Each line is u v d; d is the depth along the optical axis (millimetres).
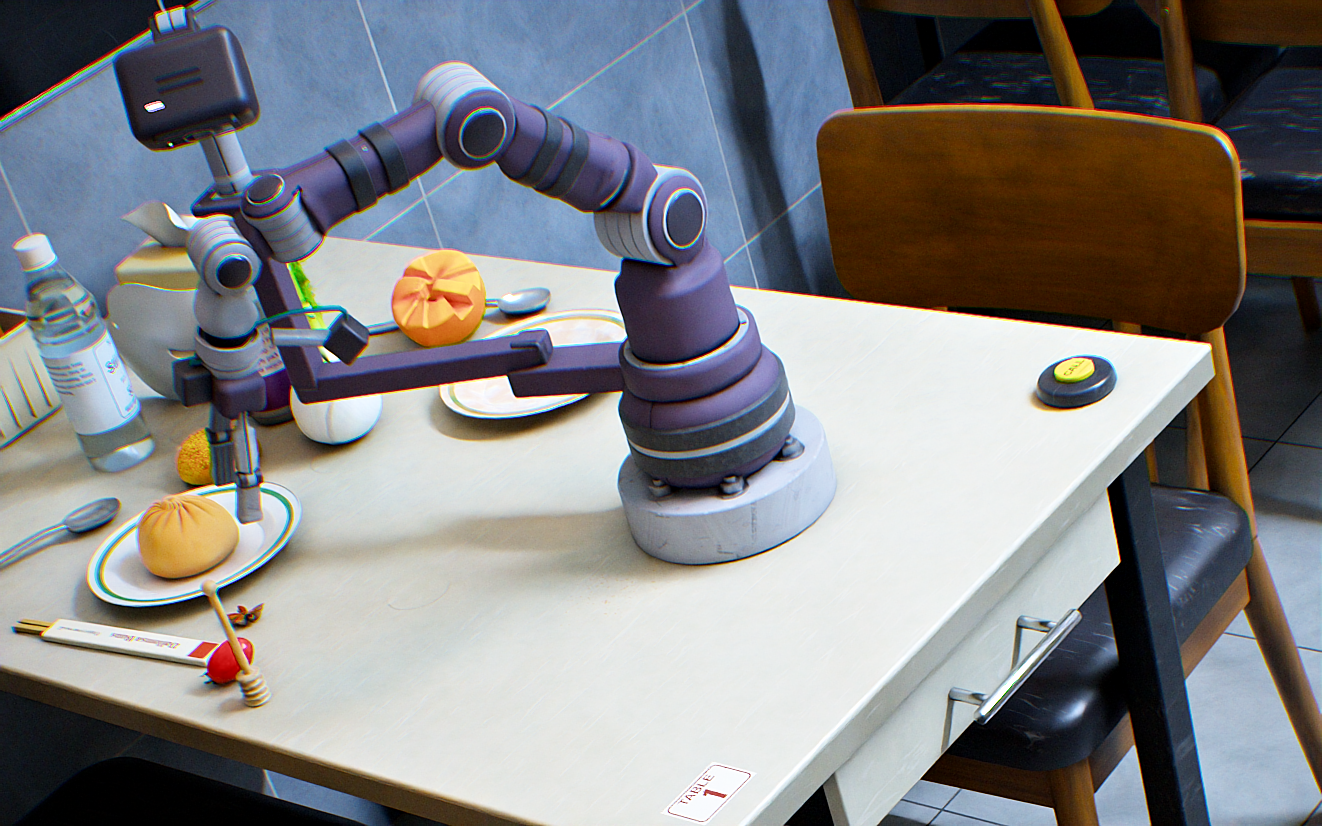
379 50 2944
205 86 1934
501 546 2146
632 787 1833
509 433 2301
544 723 1923
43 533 2321
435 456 2299
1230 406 2482
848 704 1852
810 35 3530
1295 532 3252
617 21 3234
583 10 3184
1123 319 2472
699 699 1901
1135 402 2090
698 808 1794
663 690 1921
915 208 2543
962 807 2970
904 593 1948
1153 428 2090
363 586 2147
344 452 2346
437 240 3071
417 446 2322
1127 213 2411
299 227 1765
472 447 2296
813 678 1888
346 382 2134
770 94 3490
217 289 1769
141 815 2487
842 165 2552
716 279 1970
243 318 1795
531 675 1979
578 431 2274
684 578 2039
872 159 2536
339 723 1989
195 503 2216
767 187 3524
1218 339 2452
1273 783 2874
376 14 2930
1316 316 3623
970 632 1963
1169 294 2420
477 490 2232
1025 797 2400
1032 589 2020
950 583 1945
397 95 2978
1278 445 3421
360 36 2918
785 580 2002
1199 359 2127
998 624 1992
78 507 2383
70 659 2164
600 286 2497
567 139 1857
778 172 3536
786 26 3488
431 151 1797
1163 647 2289
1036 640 2039
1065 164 2432
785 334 2327
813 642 1925
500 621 2052
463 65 1812
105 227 2703
